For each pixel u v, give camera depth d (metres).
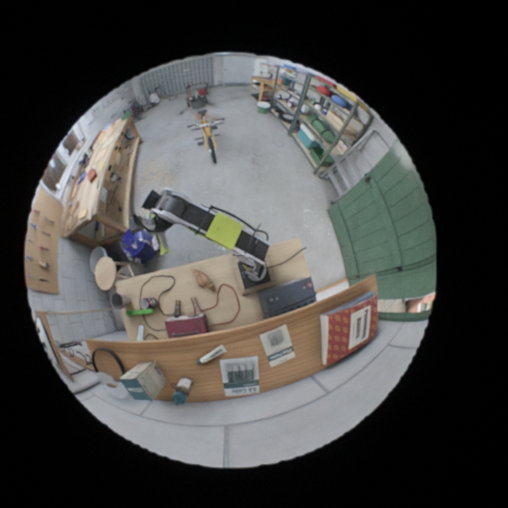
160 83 1.757
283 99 1.780
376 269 1.209
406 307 1.719
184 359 0.338
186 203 0.444
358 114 0.634
